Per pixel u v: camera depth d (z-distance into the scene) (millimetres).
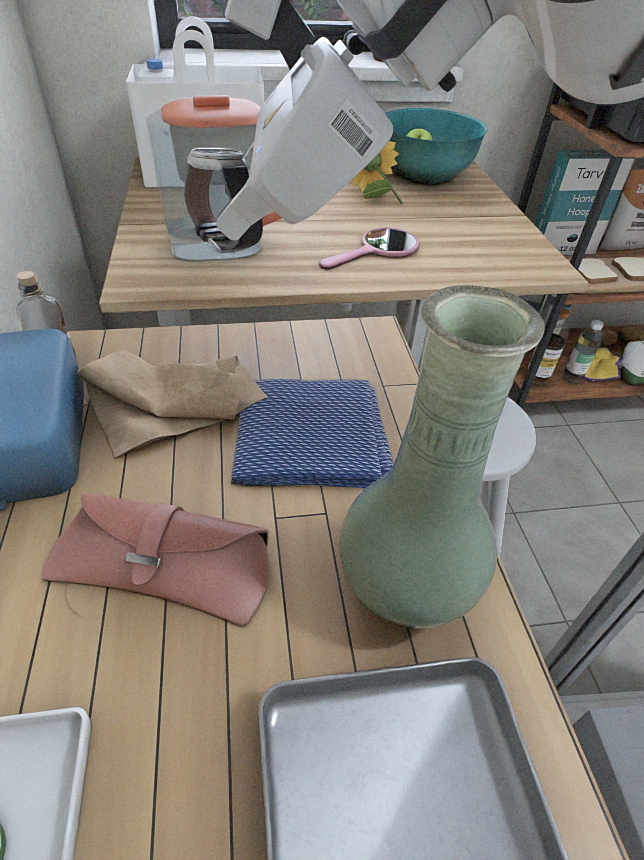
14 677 355
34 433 422
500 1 303
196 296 965
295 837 299
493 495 1194
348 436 511
